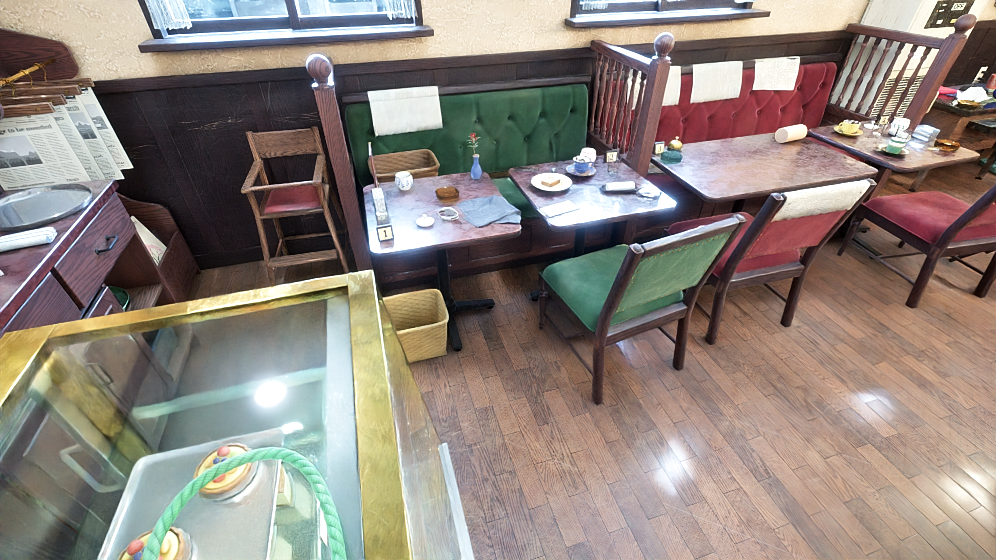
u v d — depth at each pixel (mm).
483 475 1644
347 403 539
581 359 1927
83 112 1814
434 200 1981
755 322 2283
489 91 2478
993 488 1600
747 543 1459
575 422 1821
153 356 1700
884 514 1530
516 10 2336
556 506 1554
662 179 2641
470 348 2146
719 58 2835
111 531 564
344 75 2263
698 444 1741
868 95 3008
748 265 2051
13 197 1517
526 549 1446
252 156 2371
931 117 3202
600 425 1809
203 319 651
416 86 2405
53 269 1289
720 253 1638
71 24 1872
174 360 1945
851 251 2787
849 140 2536
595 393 1863
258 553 552
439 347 2070
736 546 1452
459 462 1684
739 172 2203
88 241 1454
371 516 415
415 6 2194
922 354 2107
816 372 2023
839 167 2246
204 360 2090
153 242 2316
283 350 2139
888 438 1759
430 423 967
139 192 2315
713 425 1807
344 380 567
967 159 2350
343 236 2790
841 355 2104
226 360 2090
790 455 1703
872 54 2855
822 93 3080
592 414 1850
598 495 1584
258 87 2193
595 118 2743
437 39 2308
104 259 1518
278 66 2174
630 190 2027
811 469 1658
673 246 1442
